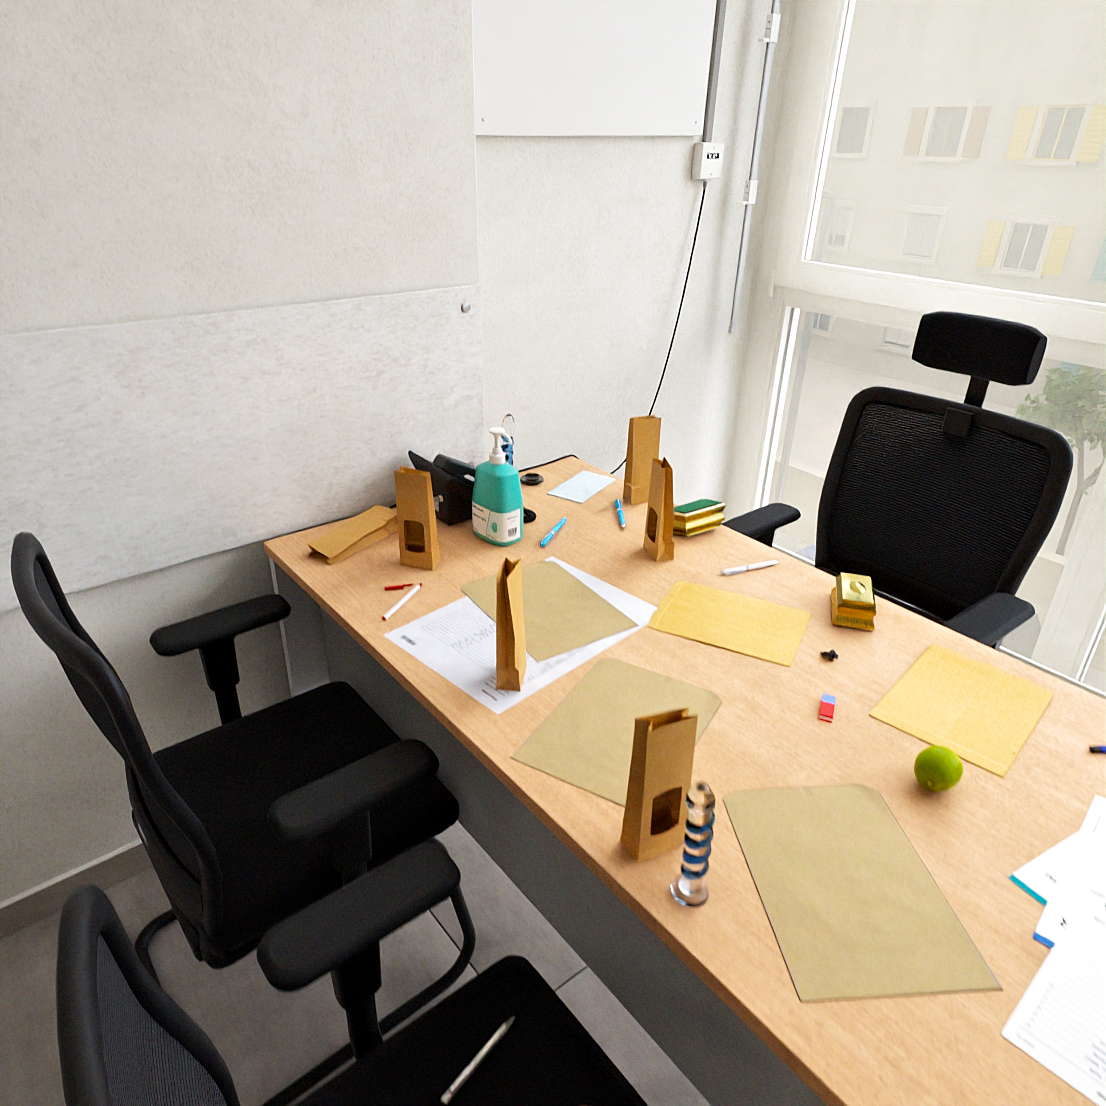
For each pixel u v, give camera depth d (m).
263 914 1.270
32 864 1.722
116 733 1.056
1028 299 1.988
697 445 2.716
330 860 1.346
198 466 1.593
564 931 1.330
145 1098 0.712
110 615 1.621
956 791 1.121
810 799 1.099
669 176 2.198
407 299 1.737
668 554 1.681
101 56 1.289
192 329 1.493
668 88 2.062
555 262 2.068
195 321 1.491
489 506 1.692
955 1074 0.795
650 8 1.942
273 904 1.284
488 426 2.132
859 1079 0.787
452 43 1.618
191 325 1.489
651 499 1.664
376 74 1.550
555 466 2.124
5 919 1.724
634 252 2.221
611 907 1.189
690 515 1.736
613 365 2.332
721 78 2.183
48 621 1.037
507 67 1.772
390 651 1.379
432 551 1.632
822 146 2.291
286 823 1.153
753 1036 1.006
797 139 2.324
